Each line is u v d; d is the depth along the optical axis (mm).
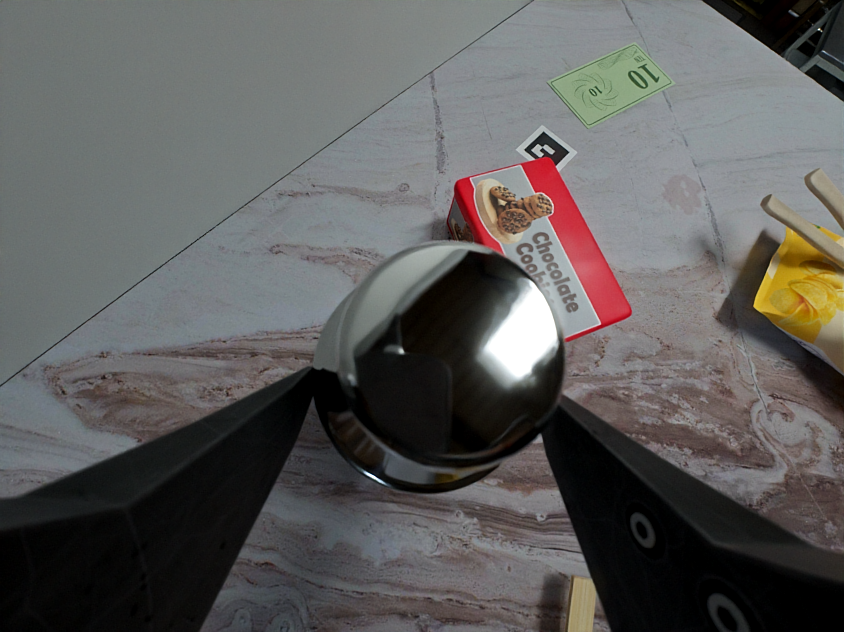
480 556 197
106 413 197
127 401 200
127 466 52
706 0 1811
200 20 145
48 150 137
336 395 89
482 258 57
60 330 200
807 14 1529
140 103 150
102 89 136
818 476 232
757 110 330
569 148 290
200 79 162
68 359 203
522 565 198
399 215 254
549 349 54
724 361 249
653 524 55
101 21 122
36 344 194
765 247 283
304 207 248
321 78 215
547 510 208
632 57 331
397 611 185
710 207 289
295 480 198
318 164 259
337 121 254
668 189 289
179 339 213
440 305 54
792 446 236
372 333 51
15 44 110
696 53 344
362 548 192
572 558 202
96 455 191
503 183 214
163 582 52
